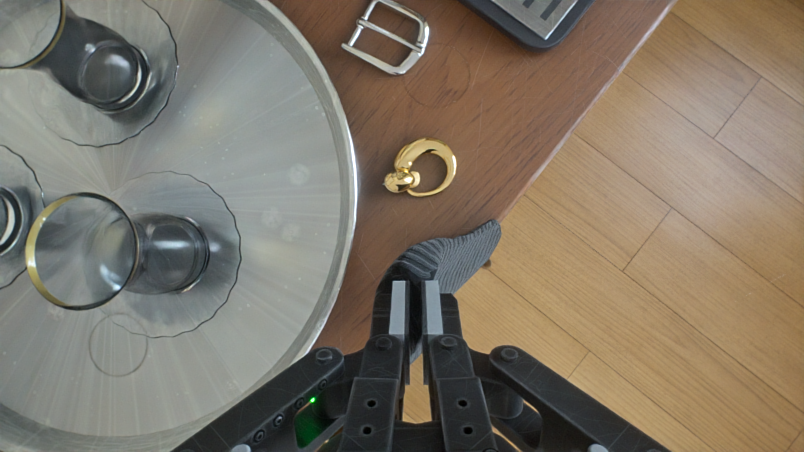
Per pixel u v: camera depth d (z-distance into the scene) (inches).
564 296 46.20
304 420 6.19
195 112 14.24
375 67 14.01
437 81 13.99
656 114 46.93
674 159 46.49
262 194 13.91
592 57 13.74
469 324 46.59
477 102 13.86
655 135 46.78
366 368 5.90
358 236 13.80
